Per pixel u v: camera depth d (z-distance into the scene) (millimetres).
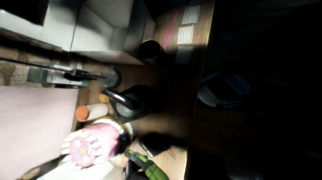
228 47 1069
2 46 303
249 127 966
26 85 360
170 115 311
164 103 319
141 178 125
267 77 947
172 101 312
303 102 859
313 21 872
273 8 968
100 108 352
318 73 226
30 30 225
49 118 335
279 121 899
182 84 305
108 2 279
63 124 377
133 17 238
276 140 897
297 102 870
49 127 339
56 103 346
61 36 271
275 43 946
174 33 325
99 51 258
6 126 257
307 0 894
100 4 290
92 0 279
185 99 299
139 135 340
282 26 937
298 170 155
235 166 78
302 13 775
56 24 258
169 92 317
